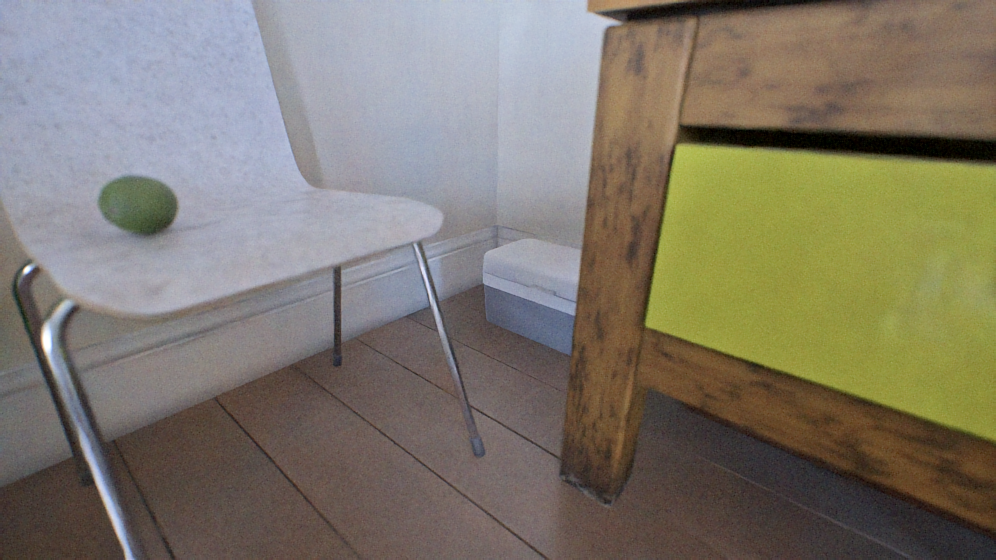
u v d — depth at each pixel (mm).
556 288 1023
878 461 410
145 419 826
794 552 610
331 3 883
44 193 527
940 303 339
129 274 343
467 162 1301
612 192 495
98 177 563
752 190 398
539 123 1257
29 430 703
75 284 322
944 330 343
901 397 375
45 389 706
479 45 1206
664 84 423
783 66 362
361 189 1057
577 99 1159
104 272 343
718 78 395
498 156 1393
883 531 642
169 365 830
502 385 959
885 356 373
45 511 657
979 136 305
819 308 393
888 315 363
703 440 810
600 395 603
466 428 833
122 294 319
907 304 353
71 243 428
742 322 441
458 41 1149
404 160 1128
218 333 884
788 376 439
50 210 525
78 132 545
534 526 643
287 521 646
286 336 996
